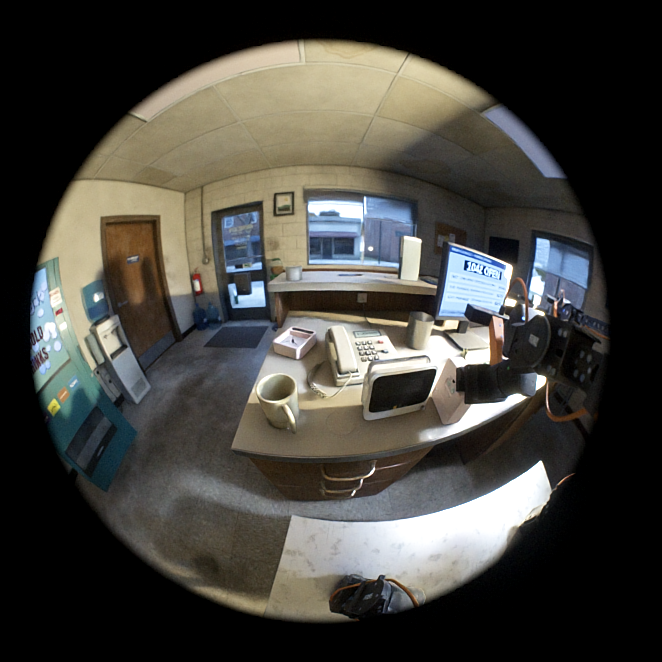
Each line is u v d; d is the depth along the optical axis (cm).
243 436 30.0
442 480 68.0
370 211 213.5
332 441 30.2
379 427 32.5
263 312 306.5
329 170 185.0
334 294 92.1
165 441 86.4
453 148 74.5
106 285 85.3
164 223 159.0
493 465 59.6
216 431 108.7
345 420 34.8
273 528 51.5
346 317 86.4
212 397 140.8
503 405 28.9
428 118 47.8
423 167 140.4
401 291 66.6
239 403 138.5
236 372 176.9
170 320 212.6
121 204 70.4
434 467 78.7
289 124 83.5
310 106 59.0
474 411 30.8
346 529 20.9
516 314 13.8
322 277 74.3
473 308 22.0
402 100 37.1
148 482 49.0
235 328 275.7
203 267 247.4
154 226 143.9
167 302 200.1
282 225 225.8
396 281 71.4
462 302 54.9
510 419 47.3
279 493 73.2
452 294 53.6
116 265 98.1
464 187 149.0
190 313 261.0
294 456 27.1
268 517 57.6
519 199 84.7
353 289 66.4
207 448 93.4
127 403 103.9
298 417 34.9
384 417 34.4
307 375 48.6
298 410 34.4
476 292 52.7
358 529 20.6
